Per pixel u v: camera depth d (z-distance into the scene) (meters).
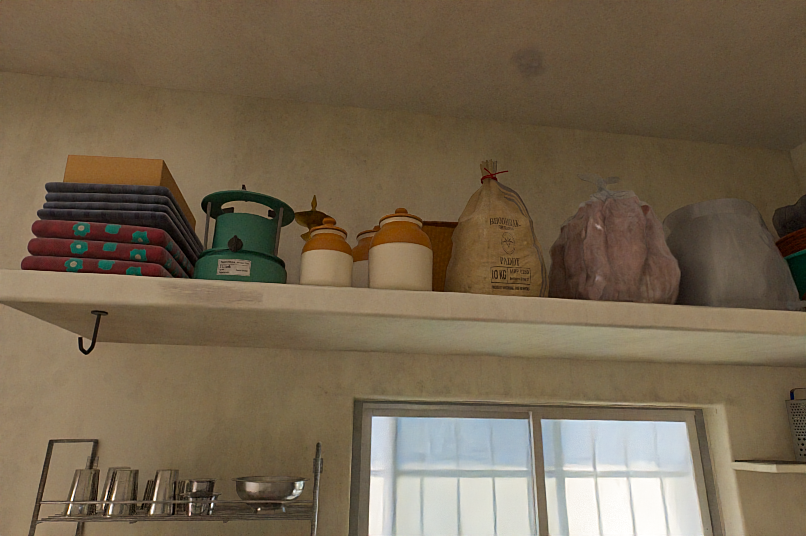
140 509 1.261
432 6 1.386
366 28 1.464
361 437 1.562
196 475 1.384
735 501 1.594
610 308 1.185
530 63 1.589
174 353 1.471
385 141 1.789
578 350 1.480
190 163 1.657
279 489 1.216
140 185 1.154
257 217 1.202
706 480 1.677
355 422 1.572
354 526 1.483
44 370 1.408
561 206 1.813
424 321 1.135
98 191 1.142
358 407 1.587
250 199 1.202
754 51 1.530
